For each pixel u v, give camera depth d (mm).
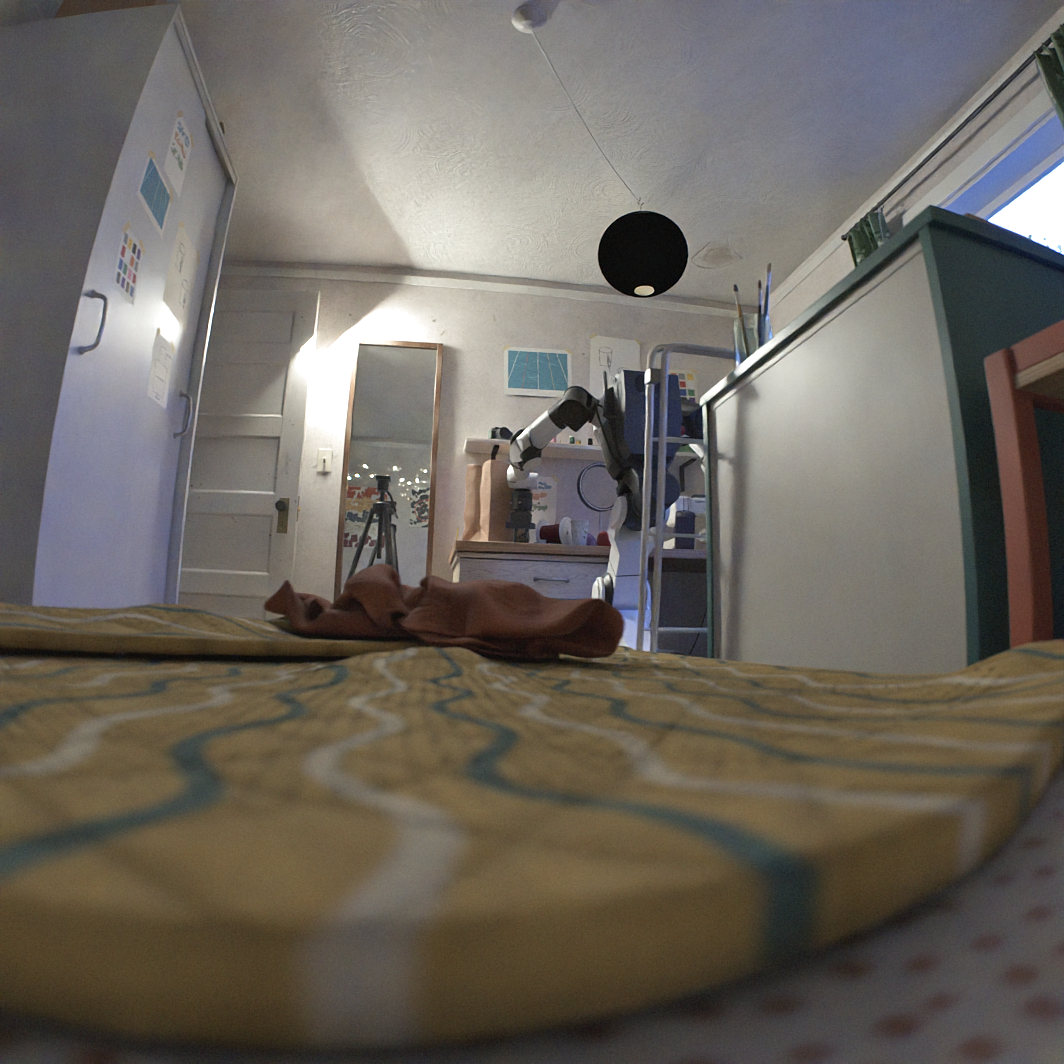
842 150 2275
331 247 3134
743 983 84
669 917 75
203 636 549
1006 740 167
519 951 68
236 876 79
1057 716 188
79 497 1328
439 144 2401
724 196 2654
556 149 2421
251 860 86
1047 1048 52
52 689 256
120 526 1544
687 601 3281
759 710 299
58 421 1200
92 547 1398
